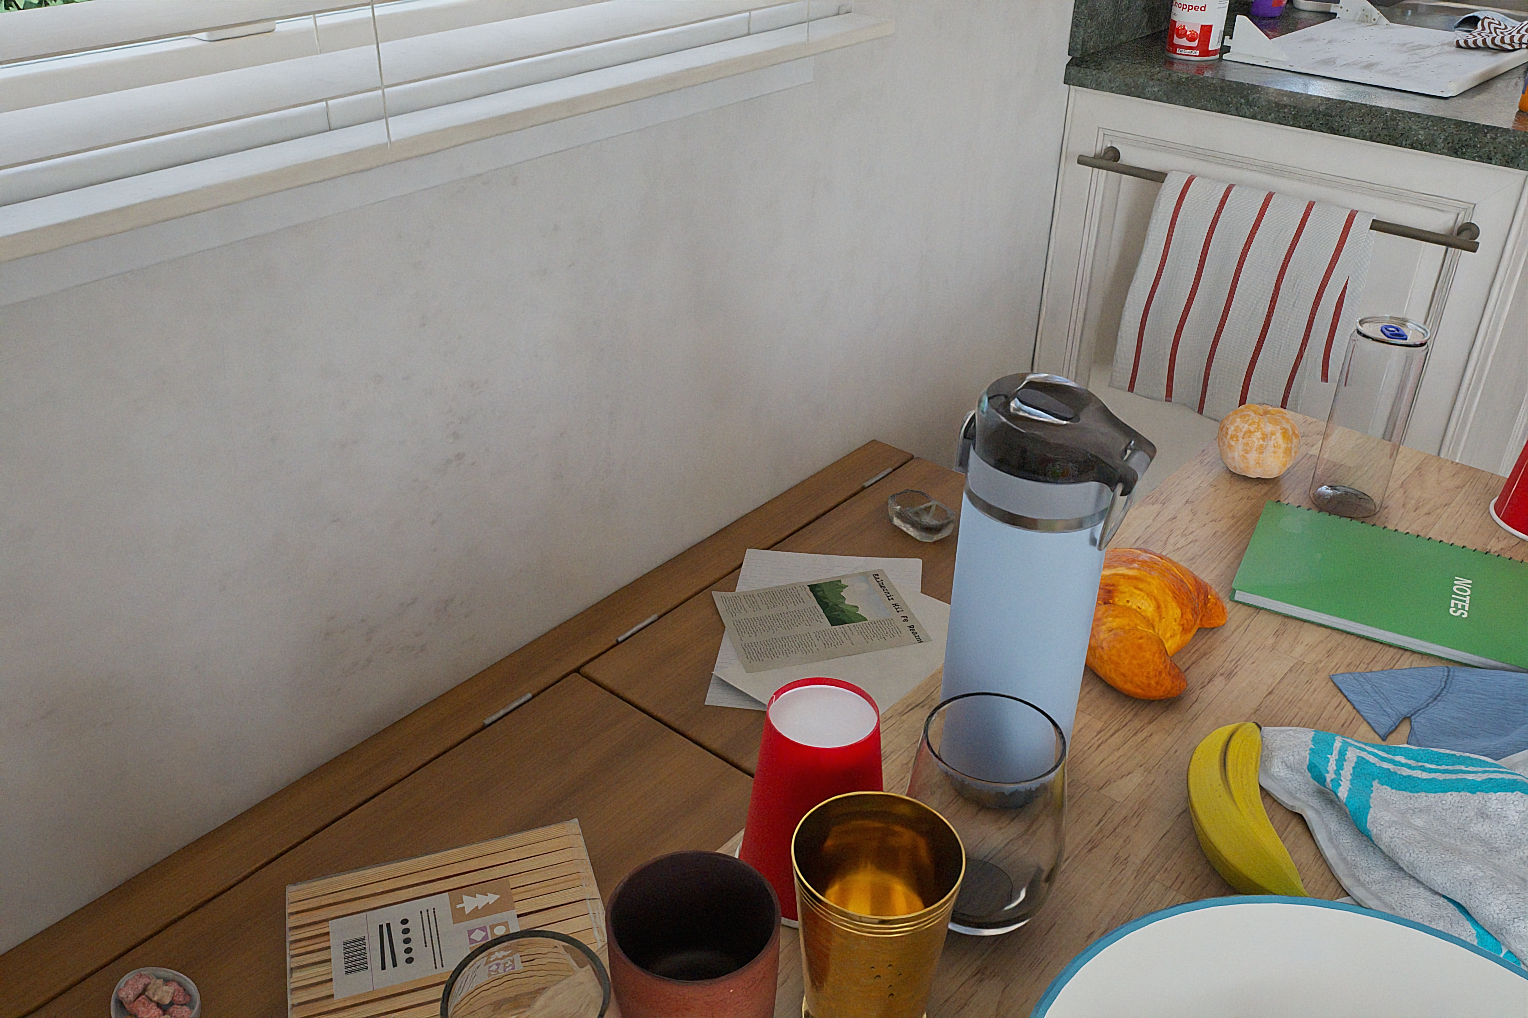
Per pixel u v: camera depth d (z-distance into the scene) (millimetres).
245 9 840
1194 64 1848
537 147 1181
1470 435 1887
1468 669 906
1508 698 876
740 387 1564
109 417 976
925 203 1736
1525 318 1902
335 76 913
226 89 868
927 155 1699
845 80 1513
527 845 1117
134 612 1049
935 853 634
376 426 1169
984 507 695
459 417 1241
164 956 1061
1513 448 2312
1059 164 1985
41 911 1078
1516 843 736
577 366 1339
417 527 1249
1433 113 1634
